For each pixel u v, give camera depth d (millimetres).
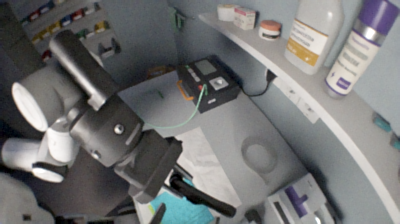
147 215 437
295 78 278
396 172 133
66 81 126
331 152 373
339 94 225
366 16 118
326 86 244
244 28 421
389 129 173
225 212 254
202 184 500
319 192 344
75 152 246
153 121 675
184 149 585
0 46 512
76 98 135
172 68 1957
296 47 273
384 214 194
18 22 682
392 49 138
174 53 1996
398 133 166
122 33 1463
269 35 365
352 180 307
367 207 253
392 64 149
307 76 282
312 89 258
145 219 428
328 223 303
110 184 1279
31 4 669
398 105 157
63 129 179
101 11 1155
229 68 822
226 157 556
